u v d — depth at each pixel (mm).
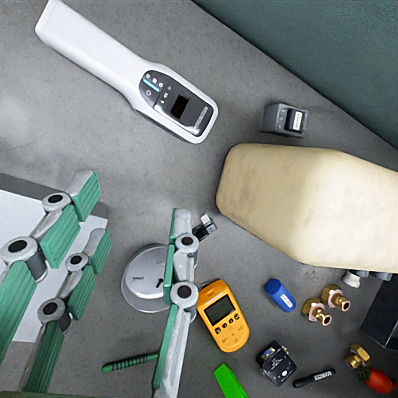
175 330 124
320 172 240
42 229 133
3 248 121
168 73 321
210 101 351
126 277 418
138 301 422
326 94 485
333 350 673
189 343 496
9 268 114
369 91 419
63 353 410
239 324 485
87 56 283
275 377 571
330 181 236
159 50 365
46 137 338
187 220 186
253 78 426
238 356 552
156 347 471
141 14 347
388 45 309
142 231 414
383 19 277
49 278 304
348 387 740
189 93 336
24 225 283
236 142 440
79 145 354
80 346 418
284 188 273
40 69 320
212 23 383
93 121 354
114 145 371
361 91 428
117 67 296
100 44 285
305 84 464
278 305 532
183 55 378
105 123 360
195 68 388
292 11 317
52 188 350
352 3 273
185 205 431
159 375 109
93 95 347
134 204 400
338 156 241
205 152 423
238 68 413
